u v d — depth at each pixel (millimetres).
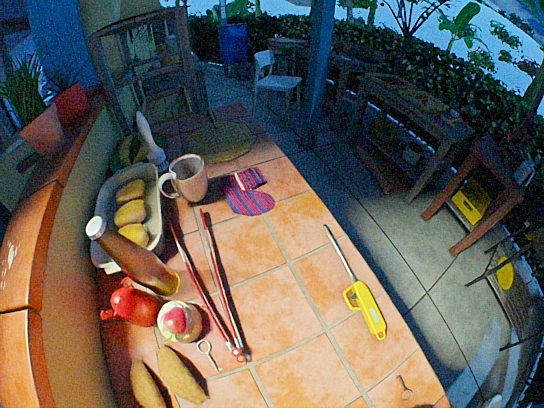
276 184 524
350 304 319
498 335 634
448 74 1353
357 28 2203
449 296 959
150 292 335
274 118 2318
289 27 3569
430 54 1480
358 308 312
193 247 405
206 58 4373
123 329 275
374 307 304
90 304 278
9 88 134
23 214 202
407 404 181
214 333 296
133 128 971
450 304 921
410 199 1446
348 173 1715
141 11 464
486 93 1063
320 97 1545
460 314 855
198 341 284
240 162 579
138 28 1330
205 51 4128
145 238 379
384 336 273
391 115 2444
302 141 1926
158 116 953
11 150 611
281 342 290
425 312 923
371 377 235
